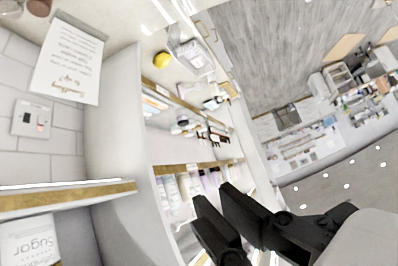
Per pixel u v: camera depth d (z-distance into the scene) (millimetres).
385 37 3637
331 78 3671
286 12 1859
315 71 3960
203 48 800
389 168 2637
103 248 244
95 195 186
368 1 2151
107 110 368
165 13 412
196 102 1336
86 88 283
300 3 1798
